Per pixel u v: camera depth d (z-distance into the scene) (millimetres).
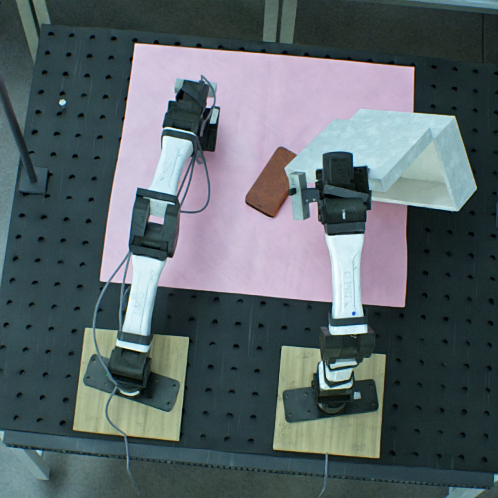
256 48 3112
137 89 3072
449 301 2928
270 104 3066
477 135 3054
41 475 3520
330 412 2800
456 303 2927
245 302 2919
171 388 2831
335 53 3112
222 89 3076
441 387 2879
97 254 2946
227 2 4085
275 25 3475
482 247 2969
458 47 4053
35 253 2944
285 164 3001
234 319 2906
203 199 2991
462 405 2855
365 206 2391
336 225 2373
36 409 2834
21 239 2954
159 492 3612
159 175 2659
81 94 3067
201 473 3631
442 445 2827
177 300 2917
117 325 2897
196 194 2994
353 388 2732
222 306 2915
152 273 2670
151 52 3103
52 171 3006
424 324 2911
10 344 2878
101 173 3006
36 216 2971
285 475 3633
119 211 2978
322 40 4050
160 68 3090
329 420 2826
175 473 3629
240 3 4084
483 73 3105
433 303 2926
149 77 3082
